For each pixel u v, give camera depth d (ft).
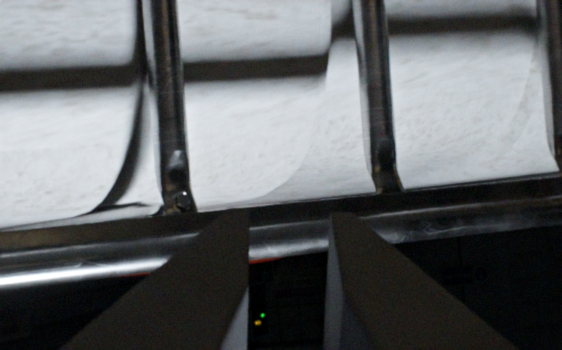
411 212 3.402
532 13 3.812
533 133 3.923
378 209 3.384
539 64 3.831
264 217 3.250
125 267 3.069
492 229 3.505
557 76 3.667
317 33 3.472
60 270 3.000
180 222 3.158
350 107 3.657
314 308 27.786
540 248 26.683
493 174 4.154
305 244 3.262
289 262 27.918
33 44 3.154
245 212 0.337
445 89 3.766
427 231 3.409
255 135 3.496
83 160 3.323
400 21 3.637
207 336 0.262
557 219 3.587
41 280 2.991
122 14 3.239
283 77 3.457
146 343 0.258
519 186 3.568
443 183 4.622
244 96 3.426
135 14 3.256
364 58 3.432
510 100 3.888
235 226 0.326
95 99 3.253
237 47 3.381
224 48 3.366
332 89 3.603
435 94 3.760
